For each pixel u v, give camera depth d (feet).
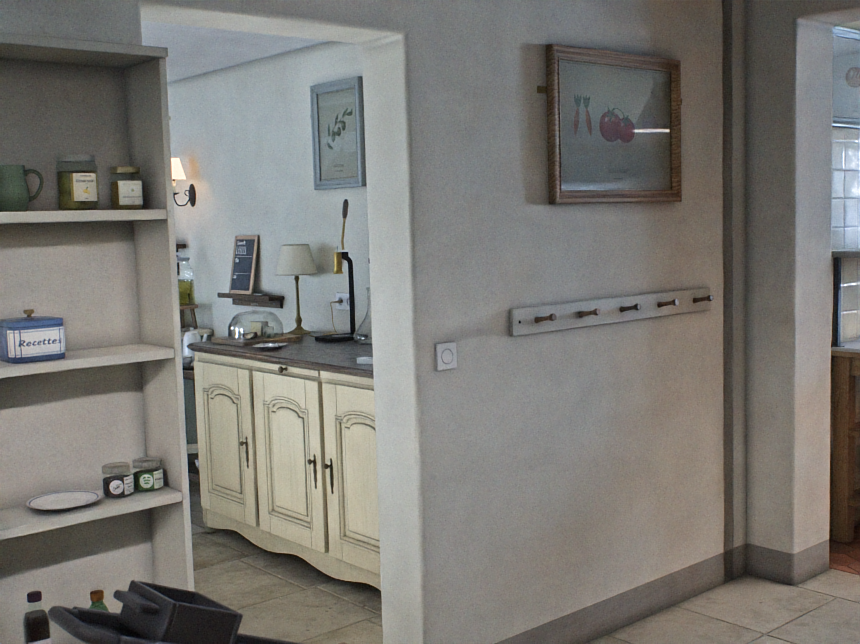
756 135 13.724
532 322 11.249
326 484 14.167
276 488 15.034
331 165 17.379
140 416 8.408
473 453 10.867
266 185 19.021
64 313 7.956
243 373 15.436
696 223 13.216
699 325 13.376
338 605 13.660
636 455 12.665
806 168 13.543
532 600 11.582
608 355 12.217
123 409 8.310
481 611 11.068
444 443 10.592
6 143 7.608
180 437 7.984
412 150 10.115
